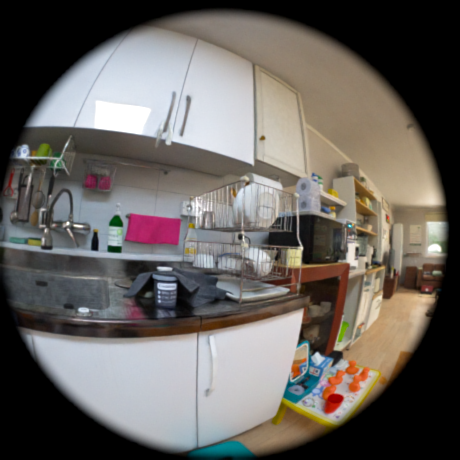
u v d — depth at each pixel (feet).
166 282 1.693
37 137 1.700
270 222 2.497
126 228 3.093
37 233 2.214
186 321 1.458
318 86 3.798
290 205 5.154
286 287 2.717
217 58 2.882
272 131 3.563
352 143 6.264
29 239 1.927
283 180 4.270
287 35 2.321
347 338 5.131
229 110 3.010
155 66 2.272
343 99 3.980
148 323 1.301
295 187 5.339
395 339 4.628
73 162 2.534
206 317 1.551
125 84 2.068
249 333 1.850
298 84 3.941
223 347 1.691
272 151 3.533
